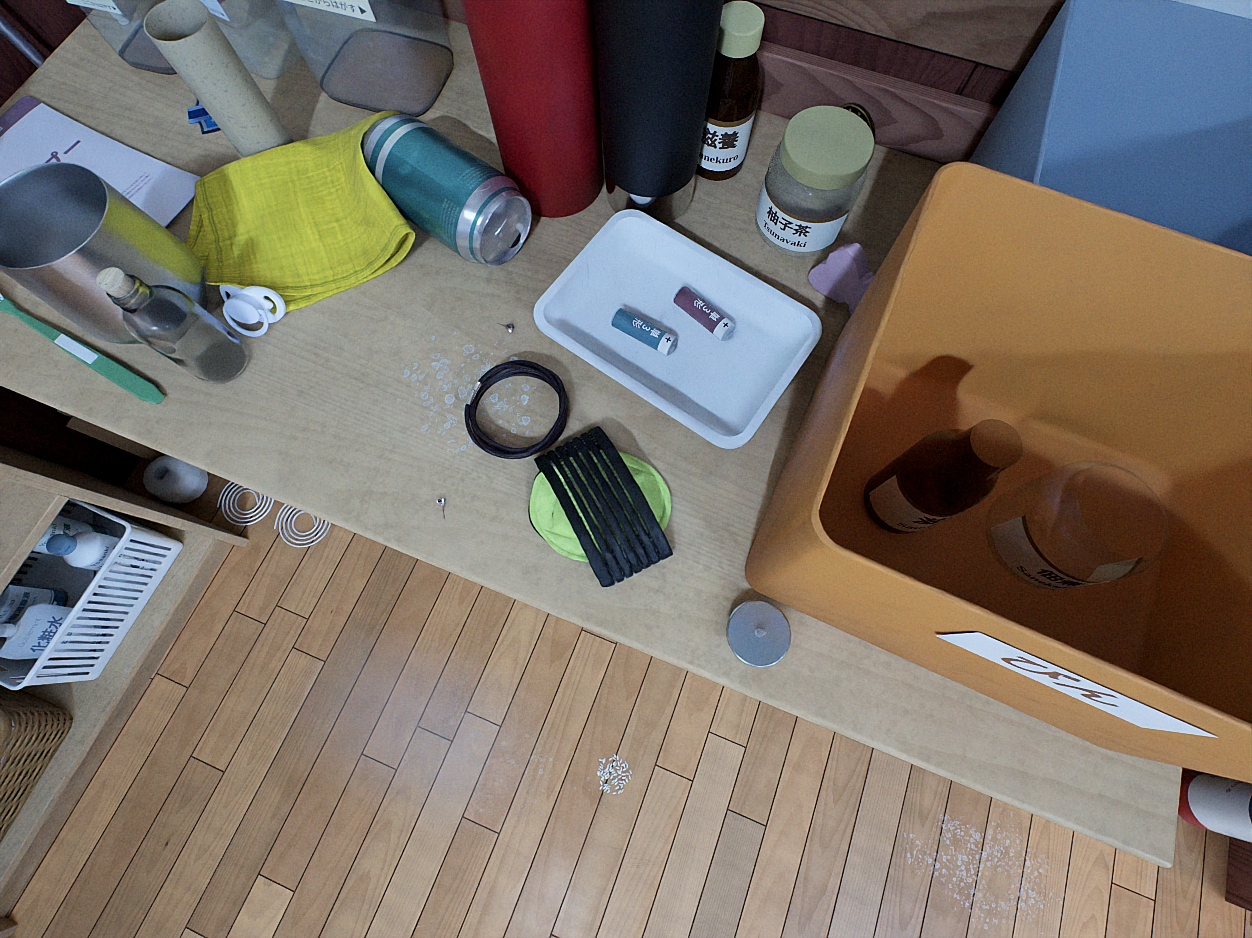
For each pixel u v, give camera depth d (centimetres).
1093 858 107.6
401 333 44.2
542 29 33.3
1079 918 104.8
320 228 45.8
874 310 28.2
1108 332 32.4
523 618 121.0
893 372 42.6
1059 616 37.3
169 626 117.4
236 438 41.6
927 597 22.2
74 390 42.7
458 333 44.2
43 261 39.0
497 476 40.7
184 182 47.9
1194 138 39.3
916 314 37.2
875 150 49.5
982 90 44.1
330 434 41.7
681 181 43.2
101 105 51.2
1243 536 33.2
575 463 40.2
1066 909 105.2
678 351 43.3
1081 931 104.2
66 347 43.1
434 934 104.2
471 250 42.4
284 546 125.7
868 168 48.9
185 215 47.6
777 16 44.8
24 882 106.4
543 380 42.6
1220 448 36.1
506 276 45.7
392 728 114.6
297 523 127.3
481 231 41.1
